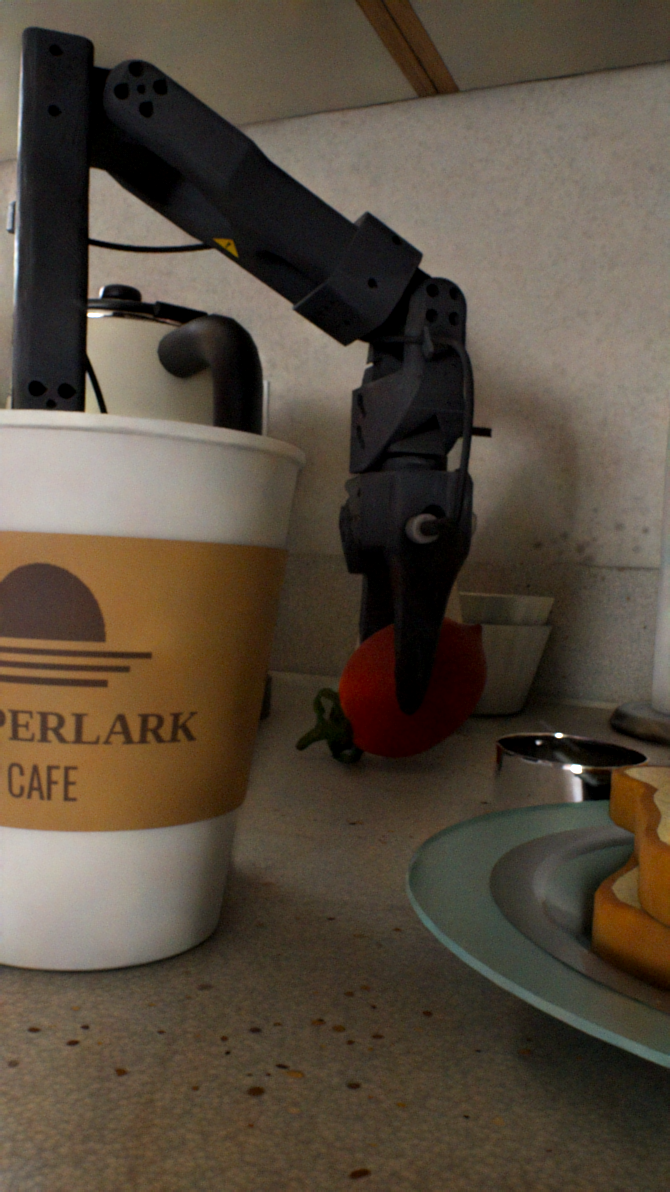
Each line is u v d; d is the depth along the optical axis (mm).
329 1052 171
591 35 670
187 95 352
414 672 401
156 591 190
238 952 214
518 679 624
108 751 192
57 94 343
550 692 712
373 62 719
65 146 344
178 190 398
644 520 706
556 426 730
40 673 189
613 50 688
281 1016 184
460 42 687
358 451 435
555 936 191
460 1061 171
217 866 218
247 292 831
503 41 683
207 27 684
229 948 216
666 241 700
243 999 191
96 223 891
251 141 361
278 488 212
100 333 501
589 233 721
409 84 749
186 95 352
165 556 190
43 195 339
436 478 384
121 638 189
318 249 374
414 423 397
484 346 751
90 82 348
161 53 722
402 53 705
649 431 705
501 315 746
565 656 707
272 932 227
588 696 701
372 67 727
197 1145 142
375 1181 135
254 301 828
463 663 420
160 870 203
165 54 723
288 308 816
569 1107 157
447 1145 145
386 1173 137
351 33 683
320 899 252
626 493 711
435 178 766
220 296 841
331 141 801
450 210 762
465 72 727
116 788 194
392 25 670
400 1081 163
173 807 201
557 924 201
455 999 196
